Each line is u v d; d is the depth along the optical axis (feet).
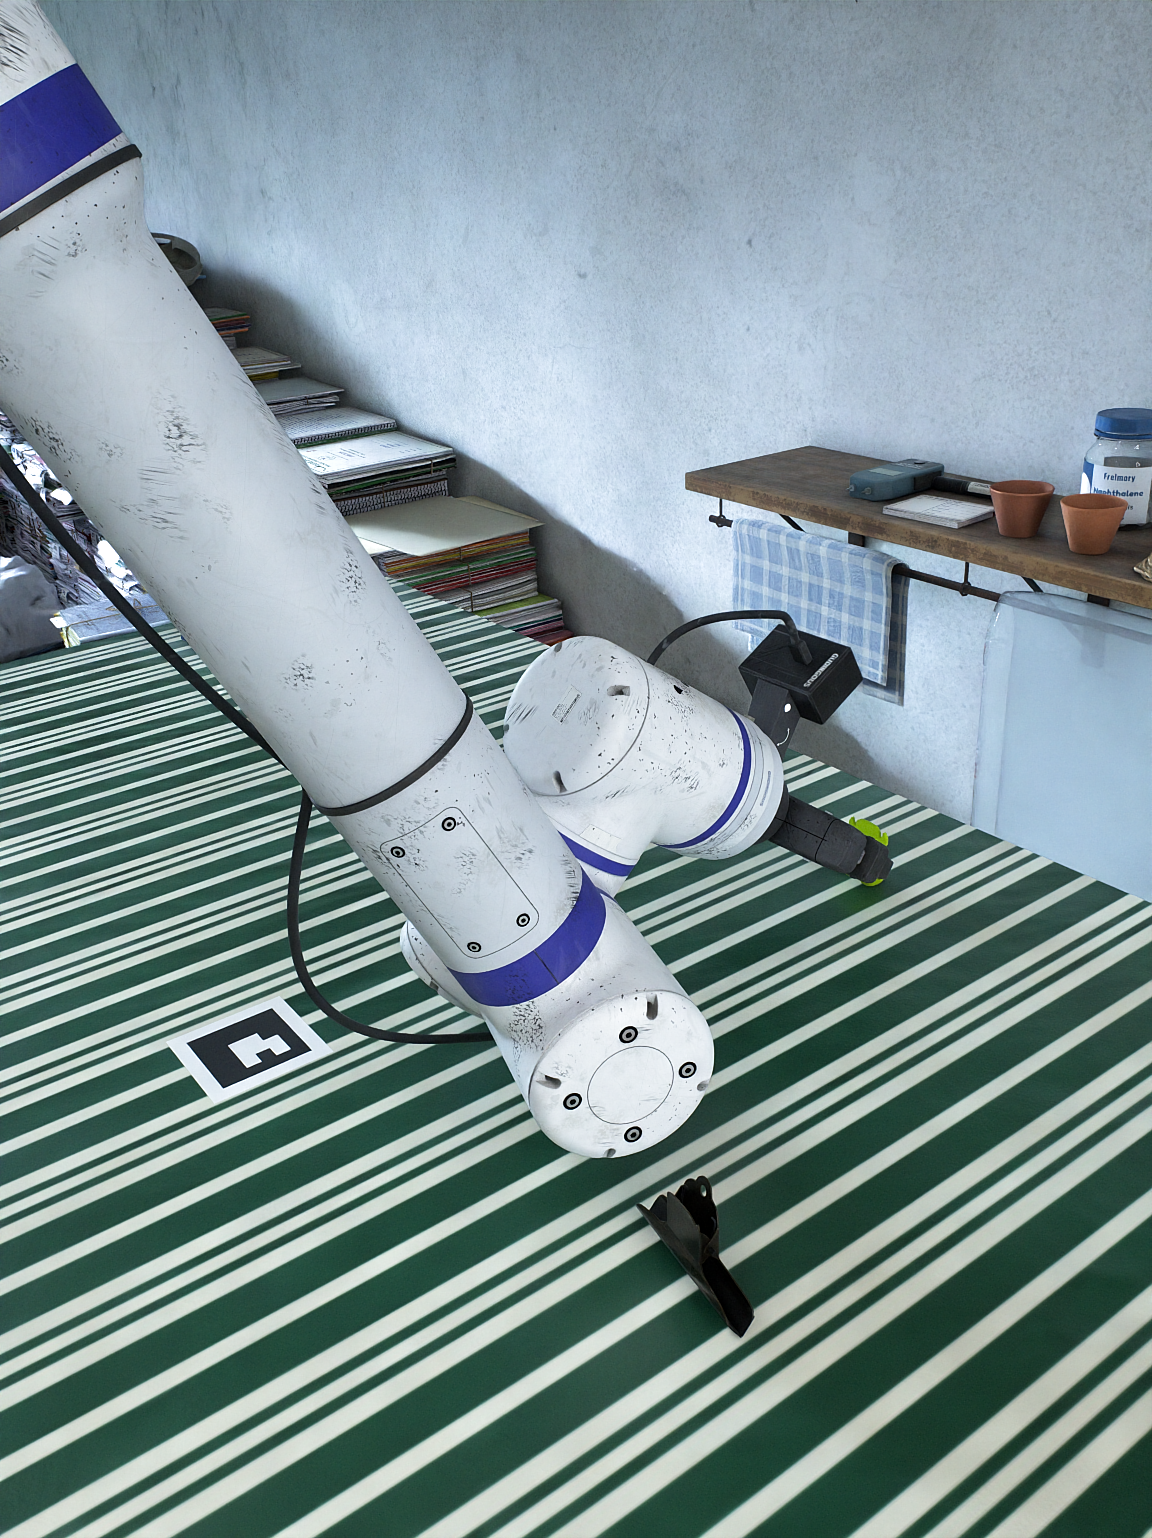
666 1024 2.206
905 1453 1.942
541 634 8.417
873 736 6.634
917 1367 2.074
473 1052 2.844
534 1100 2.202
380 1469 1.960
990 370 5.492
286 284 10.571
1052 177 5.034
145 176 12.333
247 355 10.821
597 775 2.515
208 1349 2.171
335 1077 2.790
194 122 11.132
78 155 1.544
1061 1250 2.273
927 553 6.030
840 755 6.867
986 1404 2.009
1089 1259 2.252
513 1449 1.979
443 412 9.149
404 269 9.045
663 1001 2.203
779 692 2.952
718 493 5.890
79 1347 2.188
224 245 11.328
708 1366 2.095
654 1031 2.203
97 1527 1.898
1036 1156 2.480
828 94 5.771
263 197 10.476
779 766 2.880
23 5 1.522
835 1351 2.109
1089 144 4.880
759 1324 2.163
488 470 8.883
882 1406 2.015
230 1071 2.824
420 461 8.902
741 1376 2.075
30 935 3.362
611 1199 2.433
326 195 9.641
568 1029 2.165
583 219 7.354
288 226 10.265
